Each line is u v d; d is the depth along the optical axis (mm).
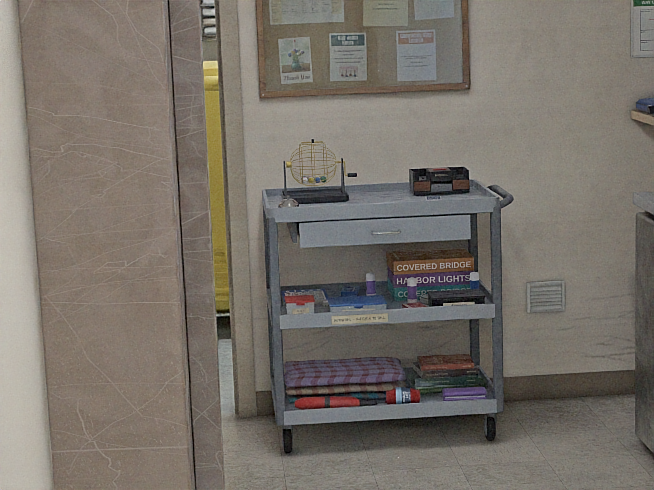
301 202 5177
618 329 5672
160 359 700
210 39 9114
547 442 5163
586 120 5512
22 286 700
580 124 5513
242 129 5401
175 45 736
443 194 5285
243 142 5411
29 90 672
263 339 5564
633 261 5627
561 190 5553
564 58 5463
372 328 5591
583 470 4856
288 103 5409
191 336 764
